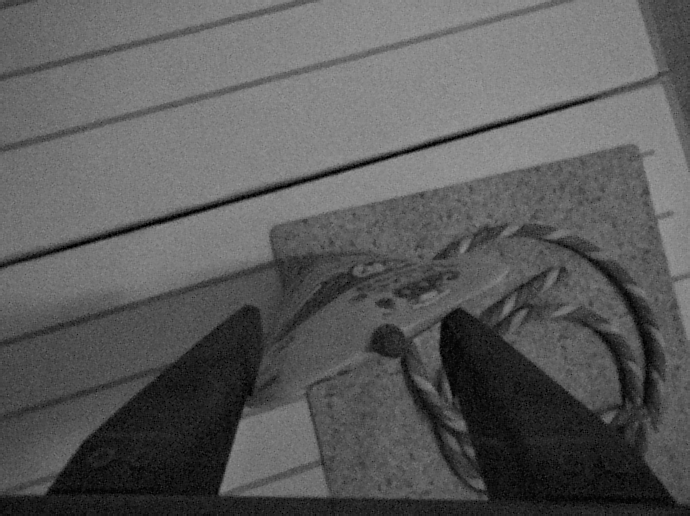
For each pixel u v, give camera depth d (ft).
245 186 1.055
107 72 1.043
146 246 1.036
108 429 0.299
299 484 1.042
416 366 1.018
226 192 1.052
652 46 1.130
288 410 1.046
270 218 1.057
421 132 1.086
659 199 1.120
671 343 1.099
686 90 3.110
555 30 1.116
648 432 1.040
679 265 1.118
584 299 1.089
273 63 1.068
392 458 1.047
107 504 0.217
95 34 1.044
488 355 0.379
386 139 1.080
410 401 1.054
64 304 1.021
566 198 1.094
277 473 1.040
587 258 1.092
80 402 1.017
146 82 1.048
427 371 1.059
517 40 1.109
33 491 1.005
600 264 1.072
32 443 1.008
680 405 1.096
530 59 1.109
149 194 1.040
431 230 1.070
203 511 0.212
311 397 1.040
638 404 1.054
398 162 1.080
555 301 1.084
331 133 1.072
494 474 0.320
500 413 0.316
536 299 1.081
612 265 1.061
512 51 1.107
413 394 1.055
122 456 0.277
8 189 1.021
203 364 0.374
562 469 0.259
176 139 1.048
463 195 1.077
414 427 1.053
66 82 1.036
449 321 0.449
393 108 1.084
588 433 0.286
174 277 1.038
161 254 1.038
